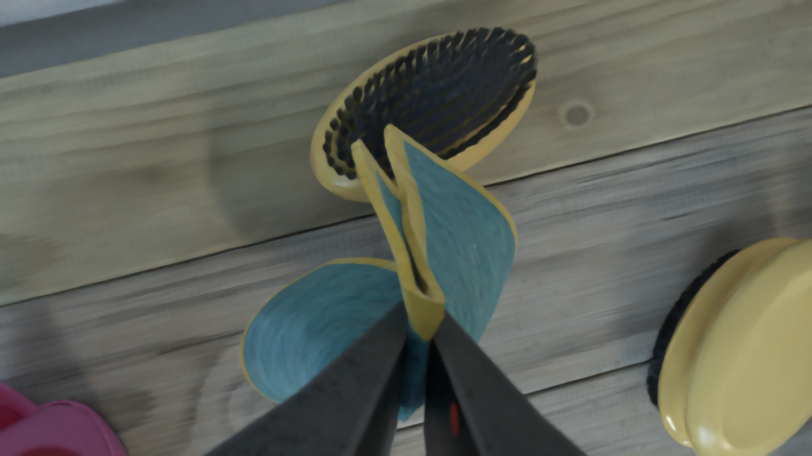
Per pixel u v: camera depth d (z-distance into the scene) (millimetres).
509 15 338
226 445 58
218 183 326
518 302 337
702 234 345
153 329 324
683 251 344
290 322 191
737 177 347
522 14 339
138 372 323
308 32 330
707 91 346
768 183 348
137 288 323
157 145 324
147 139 324
